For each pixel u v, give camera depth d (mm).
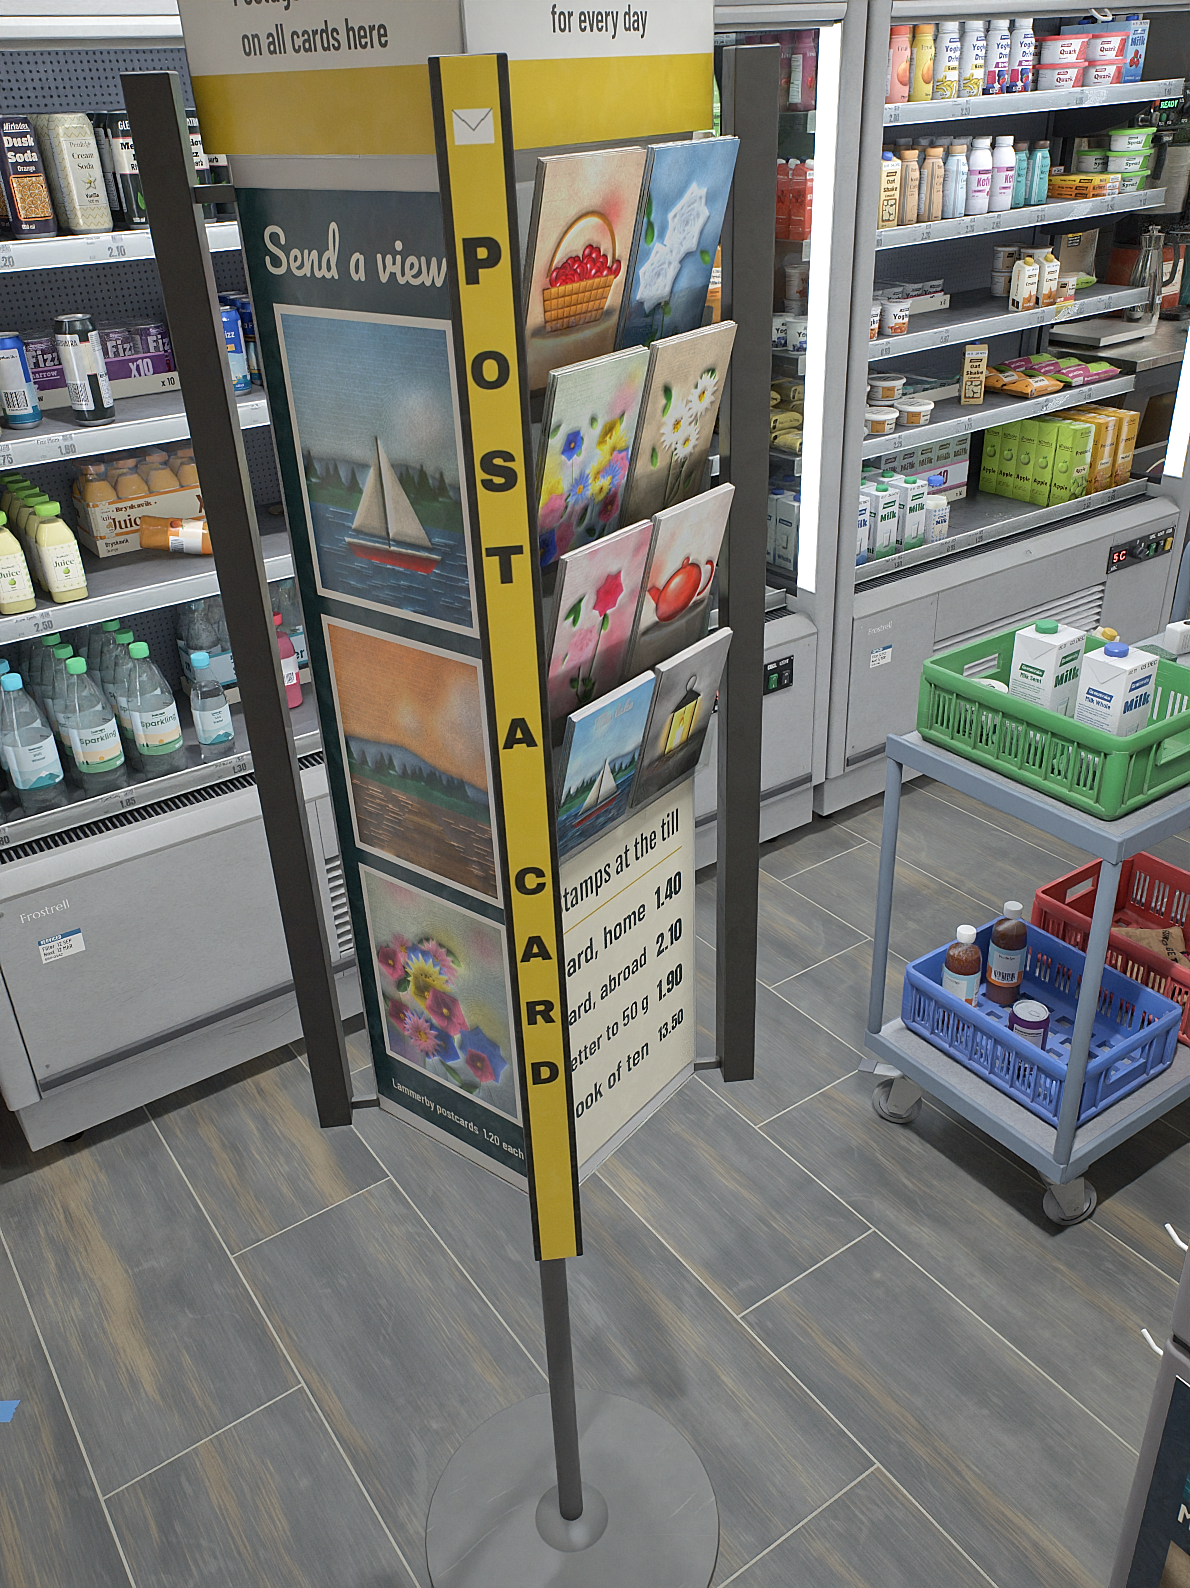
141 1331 2108
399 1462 1888
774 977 2848
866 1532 1771
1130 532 3588
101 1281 2200
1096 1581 1707
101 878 2237
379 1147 2444
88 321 2124
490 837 1102
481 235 800
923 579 3208
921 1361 1996
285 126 908
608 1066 1285
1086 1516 1781
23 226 2021
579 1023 1220
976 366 3437
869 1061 2429
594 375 909
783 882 3179
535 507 884
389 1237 2252
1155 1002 2201
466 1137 1324
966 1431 1894
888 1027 2351
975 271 3703
